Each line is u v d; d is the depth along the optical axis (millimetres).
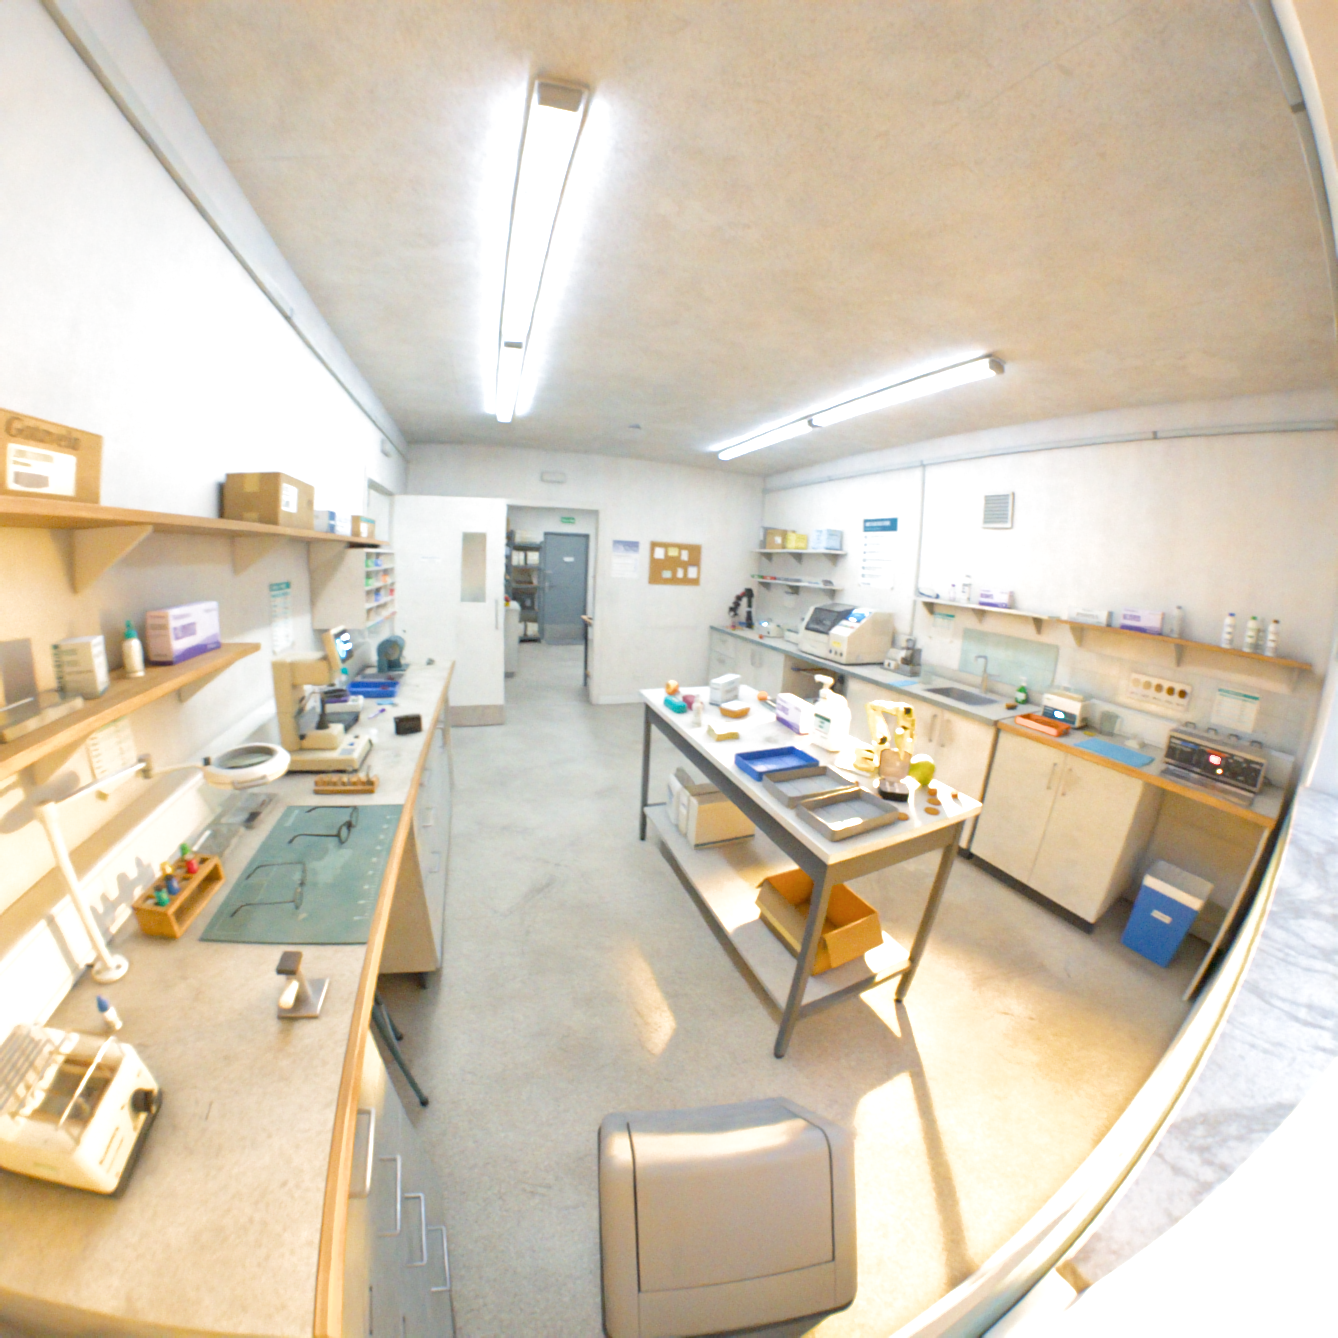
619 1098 1129
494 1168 853
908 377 2228
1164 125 431
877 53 543
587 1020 1427
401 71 584
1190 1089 193
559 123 770
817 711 1829
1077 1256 116
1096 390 1791
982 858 2316
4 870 338
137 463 714
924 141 752
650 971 1690
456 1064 1167
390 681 2250
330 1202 270
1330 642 1015
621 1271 328
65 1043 231
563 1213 757
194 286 759
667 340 2140
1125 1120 723
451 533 3941
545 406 3242
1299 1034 179
